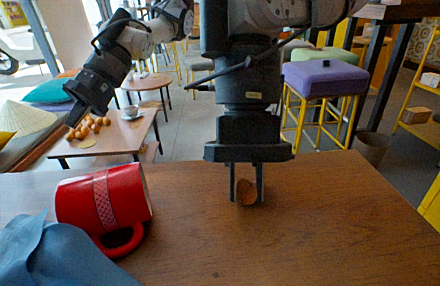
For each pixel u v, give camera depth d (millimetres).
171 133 2266
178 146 2057
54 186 387
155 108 1751
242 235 293
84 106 505
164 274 255
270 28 276
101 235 301
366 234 287
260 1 246
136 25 630
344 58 1581
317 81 1218
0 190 384
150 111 1706
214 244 284
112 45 517
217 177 390
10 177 413
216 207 334
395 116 2381
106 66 511
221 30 265
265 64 273
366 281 240
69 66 2480
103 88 523
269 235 291
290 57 2026
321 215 315
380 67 2683
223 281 246
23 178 409
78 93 466
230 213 324
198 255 272
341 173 387
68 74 2178
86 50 2844
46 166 1878
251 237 290
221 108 2738
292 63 1444
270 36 294
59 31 2352
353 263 257
